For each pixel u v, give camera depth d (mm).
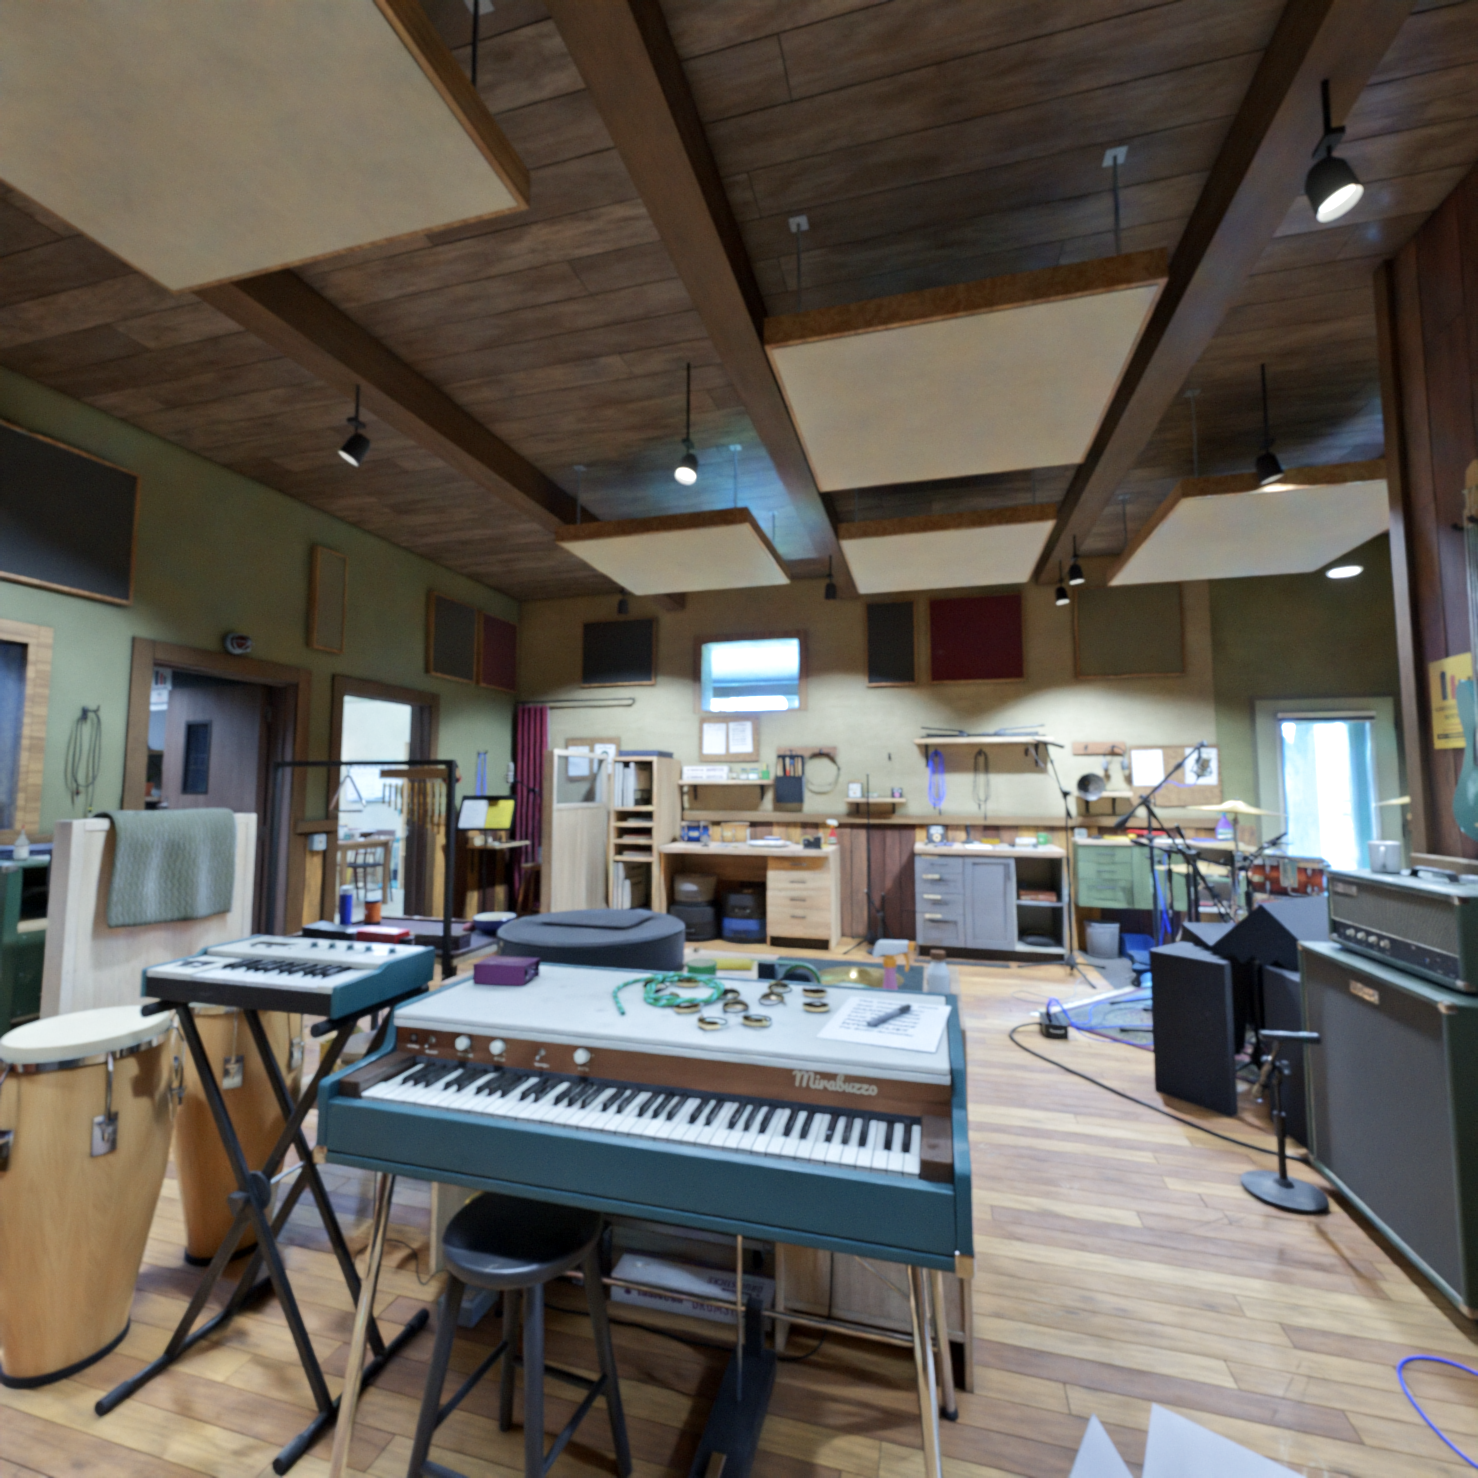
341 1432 1281
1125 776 5764
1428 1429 1461
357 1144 1274
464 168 1669
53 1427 1461
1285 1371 1607
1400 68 1922
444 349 3162
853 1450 1413
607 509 4977
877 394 2625
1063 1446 1422
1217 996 2910
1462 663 2300
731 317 2615
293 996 1499
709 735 6722
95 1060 1607
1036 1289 1868
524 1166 1184
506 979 1642
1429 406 2433
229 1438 1437
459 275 2705
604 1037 1333
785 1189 1068
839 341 2314
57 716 3469
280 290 2631
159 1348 1667
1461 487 2294
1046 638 6003
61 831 2709
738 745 6639
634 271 2682
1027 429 2879
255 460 4238
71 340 3102
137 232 1863
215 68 1438
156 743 5224
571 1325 1740
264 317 2619
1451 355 2327
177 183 1712
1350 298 2824
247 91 1485
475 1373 1350
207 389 3483
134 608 3814
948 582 5021
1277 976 2759
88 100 1505
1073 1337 1705
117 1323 1671
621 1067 1334
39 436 3371
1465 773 2156
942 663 6161
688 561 4564
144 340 3101
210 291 2482
